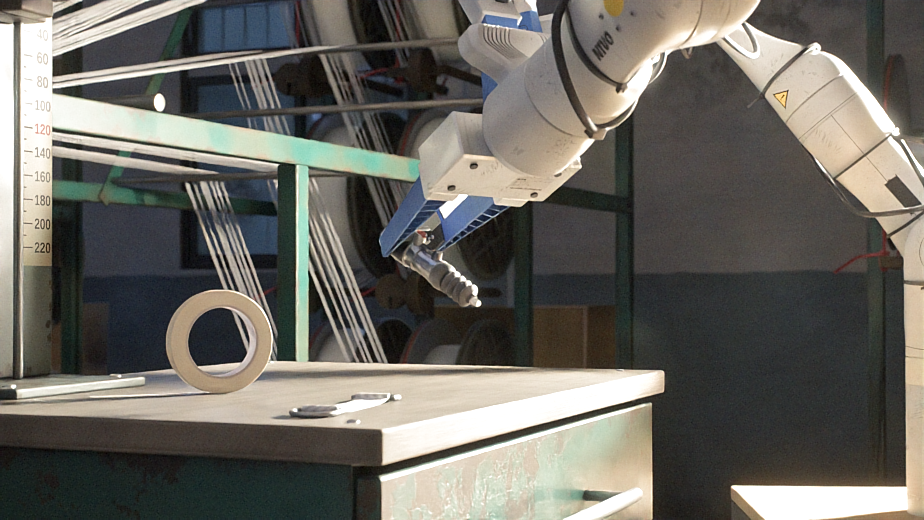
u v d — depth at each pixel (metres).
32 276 1.232
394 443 0.878
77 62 4.250
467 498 1.001
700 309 5.436
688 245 5.457
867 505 1.669
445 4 3.735
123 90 6.460
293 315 2.161
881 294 3.531
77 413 0.971
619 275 3.793
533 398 1.100
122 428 0.934
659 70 1.376
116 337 6.461
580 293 5.620
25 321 1.224
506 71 1.027
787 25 5.323
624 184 3.790
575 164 1.064
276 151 2.111
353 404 1.022
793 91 1.643
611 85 0.923
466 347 3.713
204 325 6.284
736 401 5.380
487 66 1.032
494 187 1.068
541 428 1.167
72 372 4.211
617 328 3.788
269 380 1.292
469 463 1.004
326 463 0.890
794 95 1.643
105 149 6.495
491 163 1.032
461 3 1.088
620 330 3.790
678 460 5.463
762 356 5.345
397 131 4.034
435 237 1.174
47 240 1.250
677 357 5.469
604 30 0.893
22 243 1.195
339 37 3.884
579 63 0.931
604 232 5.585
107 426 0.939
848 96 1.627
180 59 3.148
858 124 1.623
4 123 1.202
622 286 3.789
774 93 1.661
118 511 0.949
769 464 5.331
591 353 4.121
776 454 5.321
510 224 4.017
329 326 3.967
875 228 3.543
